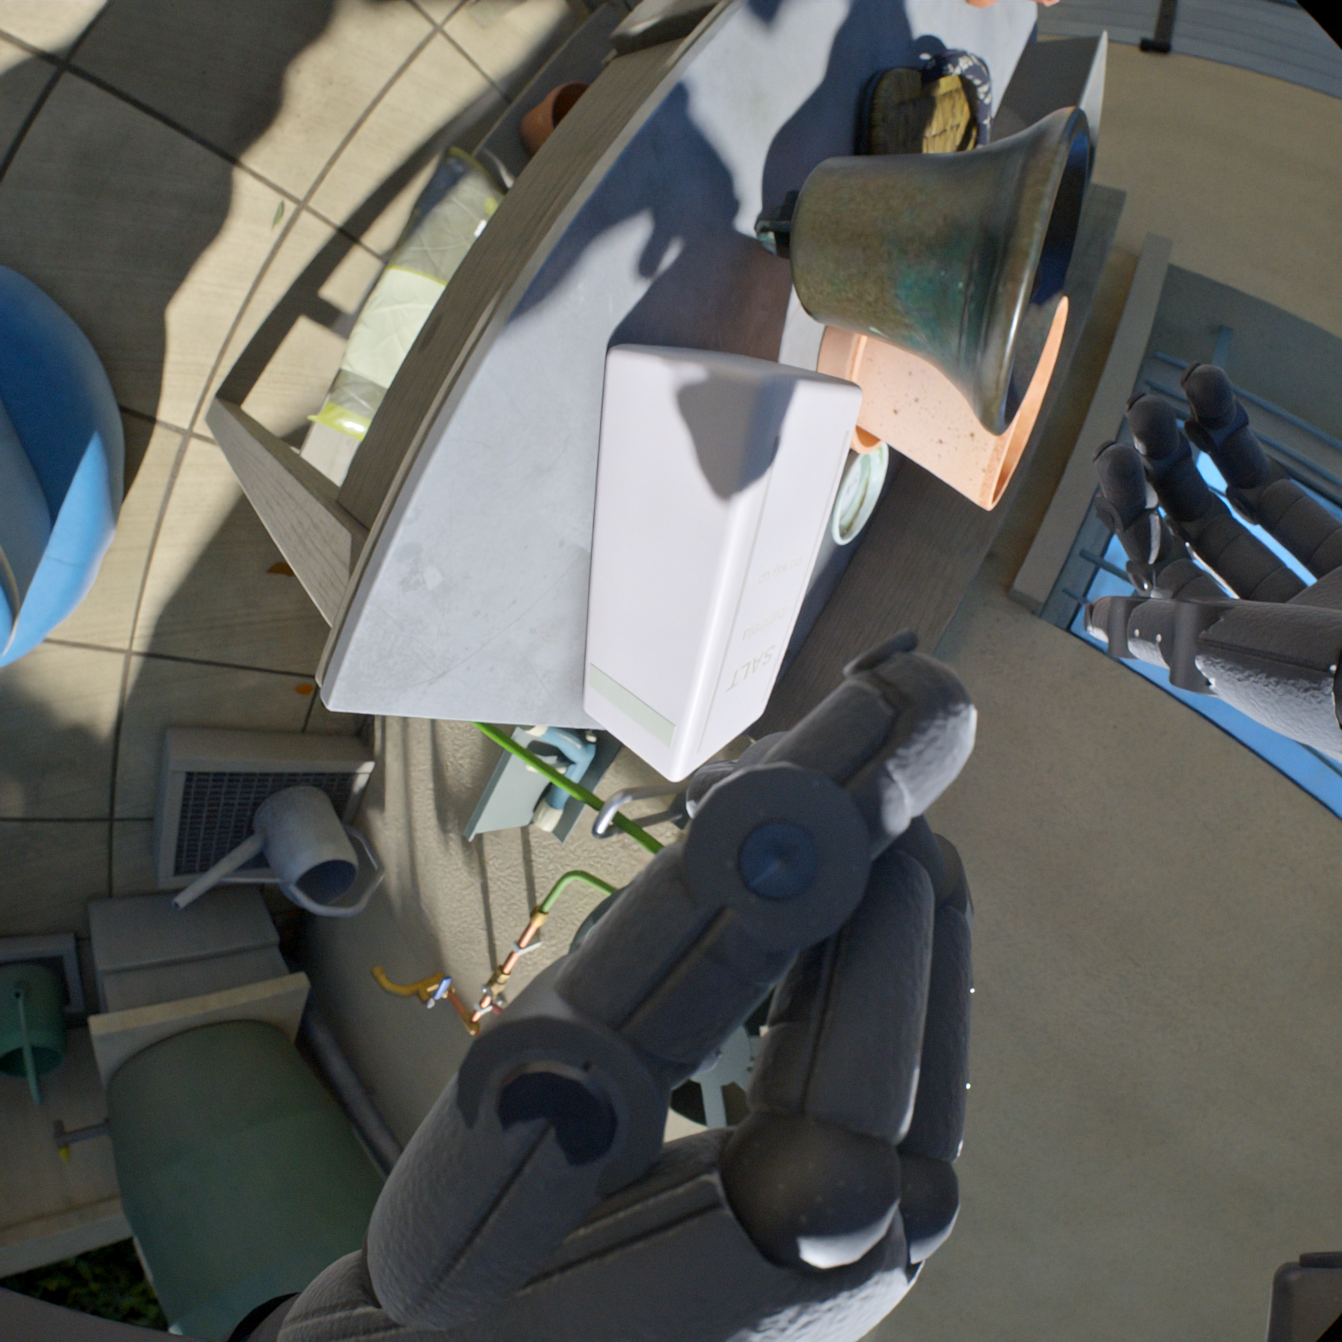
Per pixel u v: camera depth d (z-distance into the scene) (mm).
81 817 712
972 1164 407
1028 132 80
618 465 189
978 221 100
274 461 307
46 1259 378
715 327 205
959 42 178
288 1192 558
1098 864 409
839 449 187
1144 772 393
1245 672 68
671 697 224
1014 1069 413
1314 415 331
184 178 391
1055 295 150
